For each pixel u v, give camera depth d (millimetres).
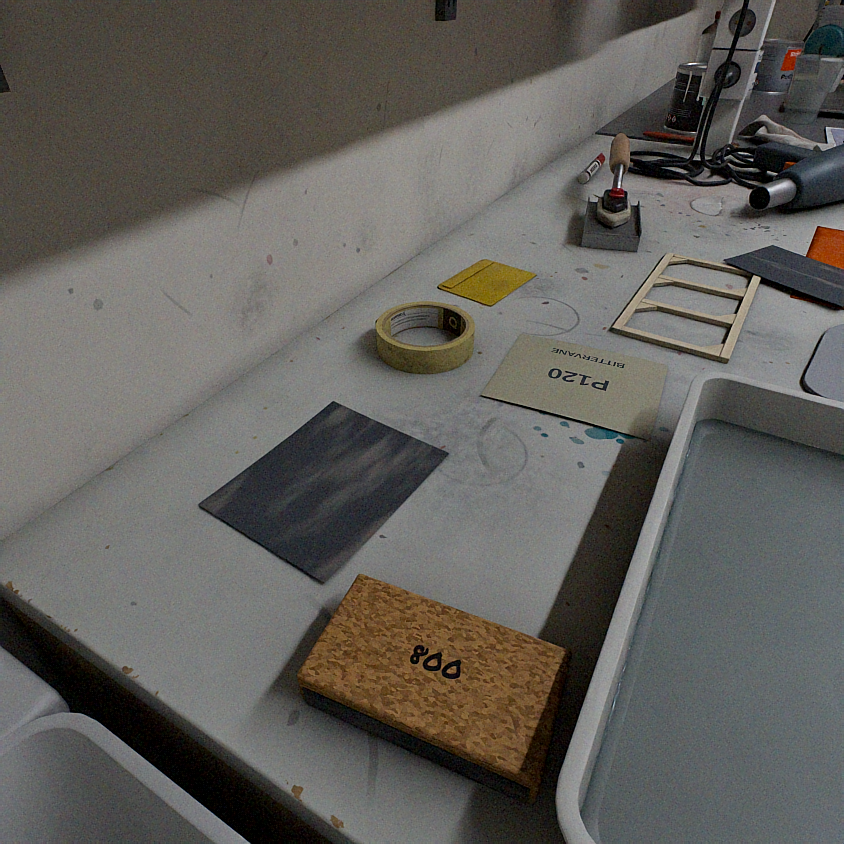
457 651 286
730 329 574
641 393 496
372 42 550
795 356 545
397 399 492
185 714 288
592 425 465
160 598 340
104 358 409
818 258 721
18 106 316
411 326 584
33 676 326
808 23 2224
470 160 801
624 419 468
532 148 986
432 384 510
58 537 376
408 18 586
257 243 502
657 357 544
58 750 313
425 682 274
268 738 279
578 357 539
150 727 364
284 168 502
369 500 400
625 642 275
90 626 326
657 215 841
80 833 351
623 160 798
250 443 448
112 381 420
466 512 392
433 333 578
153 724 352
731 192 923
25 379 366
